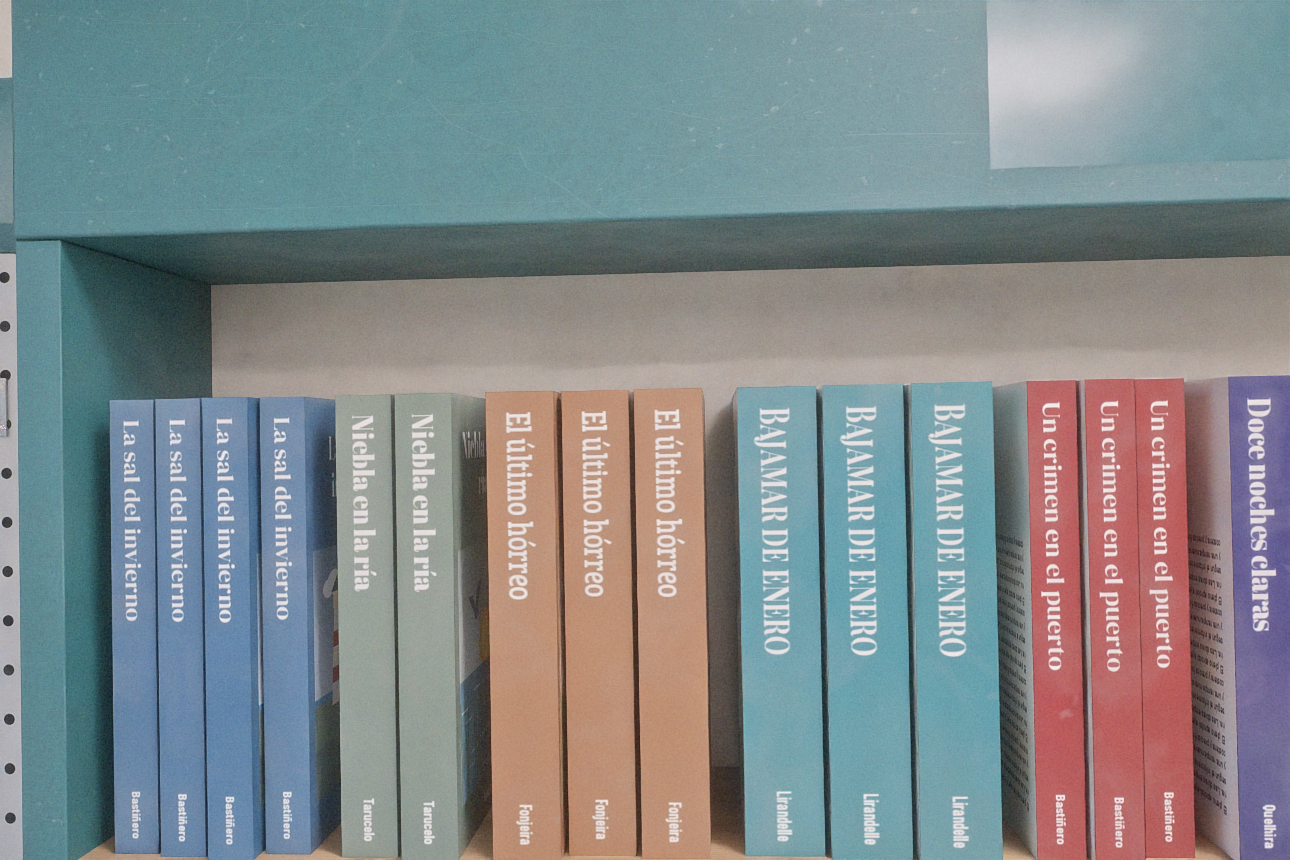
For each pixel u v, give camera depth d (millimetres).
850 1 407
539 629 419
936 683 410
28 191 424
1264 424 404
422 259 488
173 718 430
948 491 410
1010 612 441
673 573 419
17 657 562
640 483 420
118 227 422
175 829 429
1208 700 426
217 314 553
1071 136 401
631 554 423
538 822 418
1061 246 484
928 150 404
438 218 415
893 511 414
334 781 457
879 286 534
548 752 418
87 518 441
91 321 446
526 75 413
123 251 455
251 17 420
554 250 471
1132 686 406
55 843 423
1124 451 407
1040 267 529
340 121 417
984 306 531
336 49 418
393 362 547
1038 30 402
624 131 411
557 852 418
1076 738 410
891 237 455
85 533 439
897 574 414
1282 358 522
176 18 422
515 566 420
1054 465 411
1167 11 399
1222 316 524
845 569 415
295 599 431
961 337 531
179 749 430
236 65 420
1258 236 468
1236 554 404
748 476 421
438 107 415
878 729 414
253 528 430
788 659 419
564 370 542
